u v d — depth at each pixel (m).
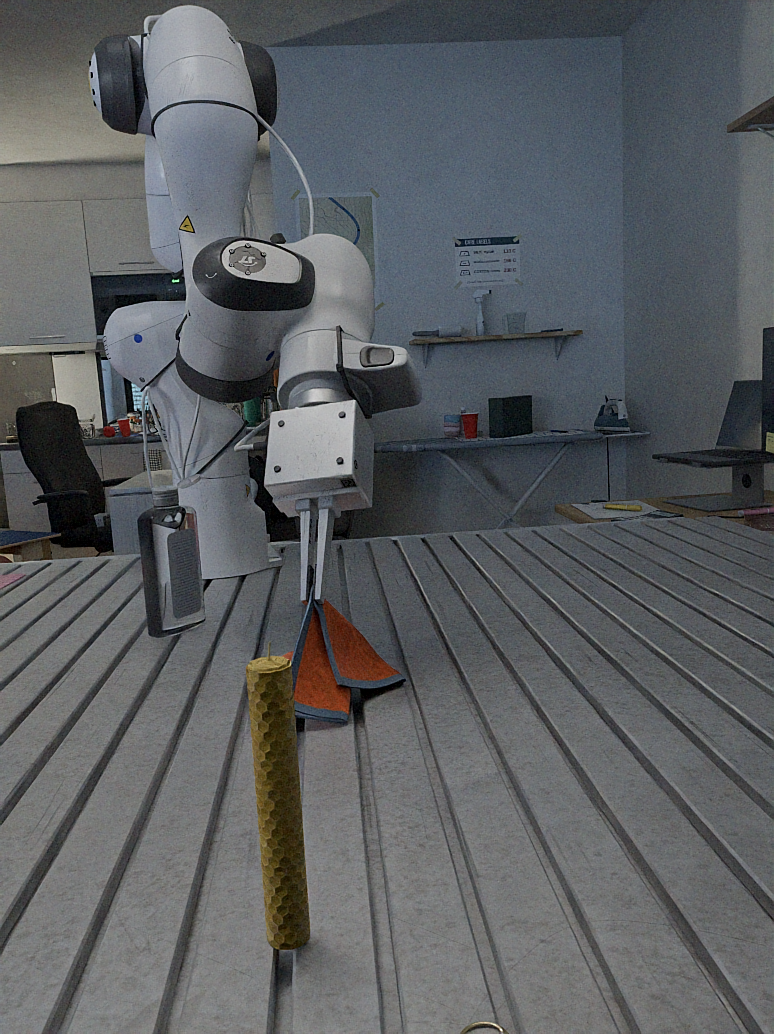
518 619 0.996
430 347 4.080
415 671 0.802
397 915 0.440
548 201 4.033
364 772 0.628
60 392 6.319
